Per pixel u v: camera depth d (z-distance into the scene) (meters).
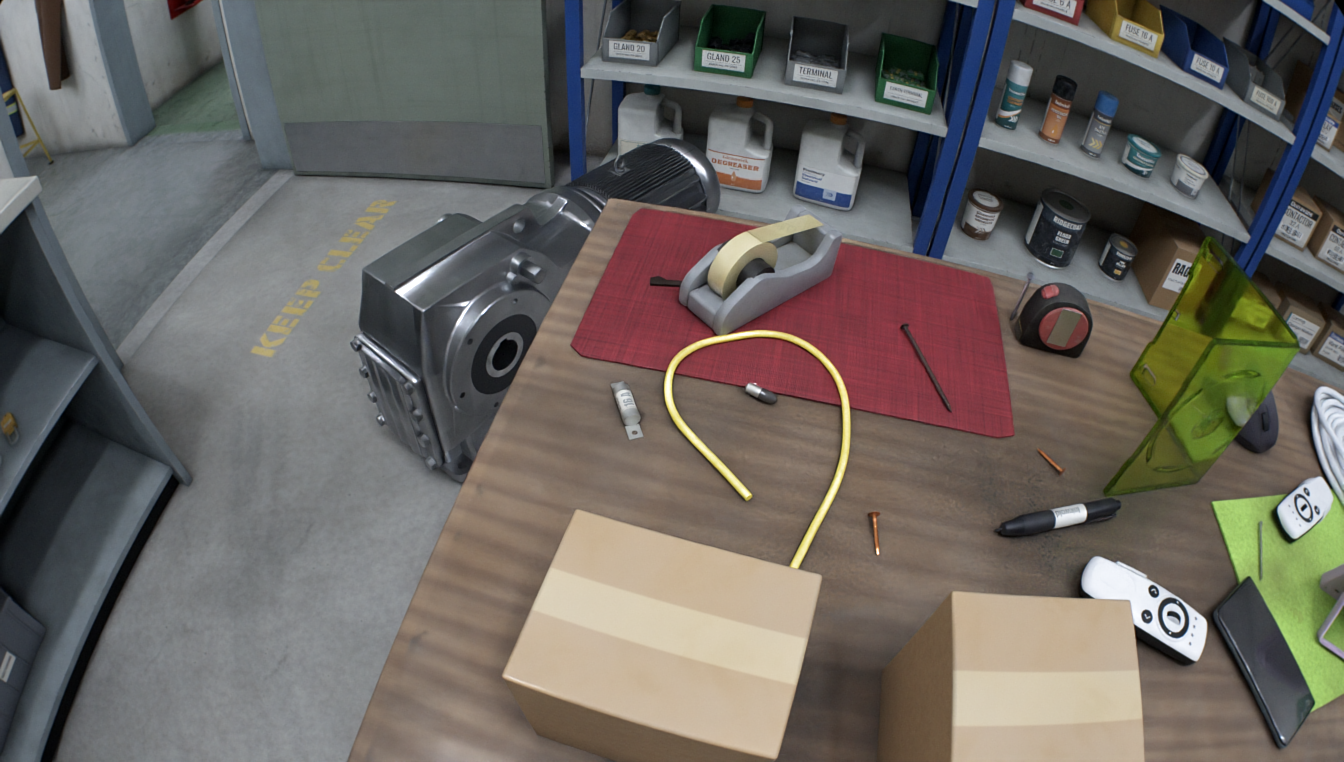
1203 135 1.681
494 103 2.038
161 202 2.320
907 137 2.088
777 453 0.539
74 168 2.683
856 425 0.560
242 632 1.222
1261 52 1.331
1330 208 1.408
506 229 1.398
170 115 2.962
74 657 1.028
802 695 0.414
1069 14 1.292
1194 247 1.659
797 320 0.635
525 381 0.578
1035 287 0.696
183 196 2.336
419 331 1.222
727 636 0.319
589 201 1.519
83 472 1.344
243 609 1.258
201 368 1.705
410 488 1.494
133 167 2.576
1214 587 0.451
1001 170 2.072
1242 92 1.241
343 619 1.274
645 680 0.303
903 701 0.363
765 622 0.324
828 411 0.568
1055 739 0.272
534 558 0.473
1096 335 0.651
